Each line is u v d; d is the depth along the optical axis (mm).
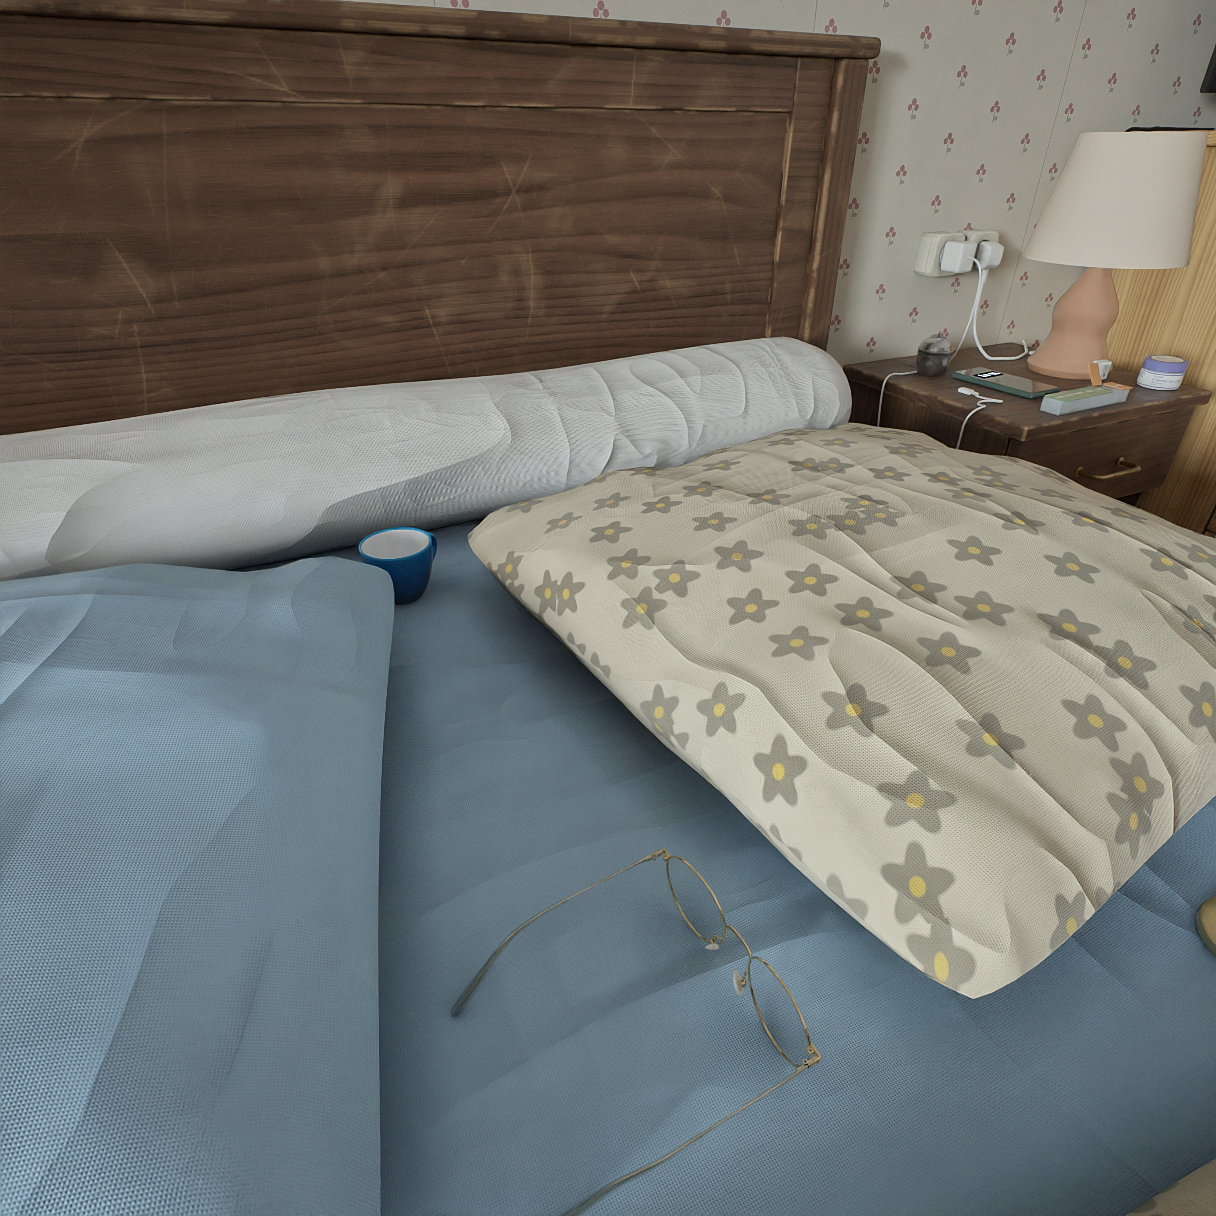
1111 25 1234
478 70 846
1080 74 1253
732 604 515
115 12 688
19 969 275
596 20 855
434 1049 369
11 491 657
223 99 764
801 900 442
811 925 428
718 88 967
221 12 716
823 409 986
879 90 1114
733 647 481
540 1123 342
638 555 572
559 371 913
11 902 294
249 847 343
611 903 441
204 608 495
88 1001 272
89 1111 244
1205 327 1302
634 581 553
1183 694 437
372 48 796
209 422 739
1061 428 1054
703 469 699
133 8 690
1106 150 1070
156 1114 247
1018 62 1192
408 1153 331
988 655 447
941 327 1388
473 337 991
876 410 1278
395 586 700
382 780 526
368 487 766
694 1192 319
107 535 681
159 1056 263
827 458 683
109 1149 236
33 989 271
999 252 1272
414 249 911
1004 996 393
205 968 296
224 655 454
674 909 437
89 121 734
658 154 981
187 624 473
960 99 1179
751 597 516
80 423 850
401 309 937
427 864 464
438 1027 379
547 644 669
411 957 411
